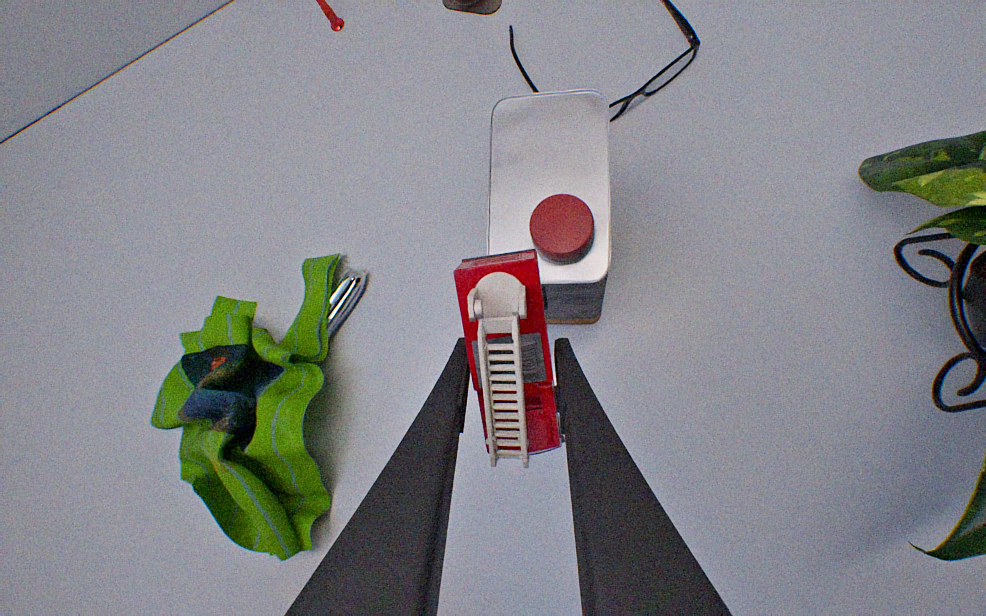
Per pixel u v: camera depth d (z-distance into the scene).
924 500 0.367
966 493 0.363
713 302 0.417
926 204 0.396
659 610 0.092
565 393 0.149
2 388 0.549
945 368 0.371
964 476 0.365
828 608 0.369
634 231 0.438
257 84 0.542
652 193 0.440
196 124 0.551
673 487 0.402
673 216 0.434
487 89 0.487
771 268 0.412
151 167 0.554
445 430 0.135
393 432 0.454
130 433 0.508
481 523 0.427
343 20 0.533
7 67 0.530
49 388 0.536
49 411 0.532
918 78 0.411
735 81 0.441
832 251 0.405
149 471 0.498
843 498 0.378
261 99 0.538
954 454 0.368
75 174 0.574
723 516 0.392
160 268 0.531
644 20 0.466
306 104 0.526
